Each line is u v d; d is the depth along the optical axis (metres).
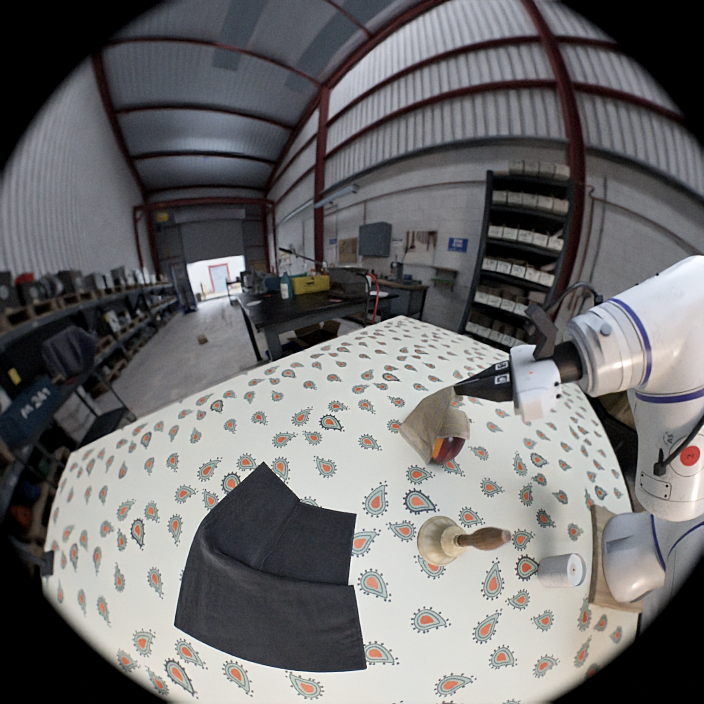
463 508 0.168
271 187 4.762
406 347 0.696
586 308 0.793
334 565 0.107
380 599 0.065
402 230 2.246
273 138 2.542
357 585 0.083
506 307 0.965
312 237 4.017
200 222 4.029
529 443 0.246
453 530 0.116
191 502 0.126
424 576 0.087
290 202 4.233
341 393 0.432
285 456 0.258
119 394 0.741
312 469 0.243
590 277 0.655
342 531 0.153
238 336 2.388
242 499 0.167
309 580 0.084
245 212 5.378
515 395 0.119
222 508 0.141
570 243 0.683
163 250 3.363
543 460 0.195
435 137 1.100
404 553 0.122
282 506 0.174
